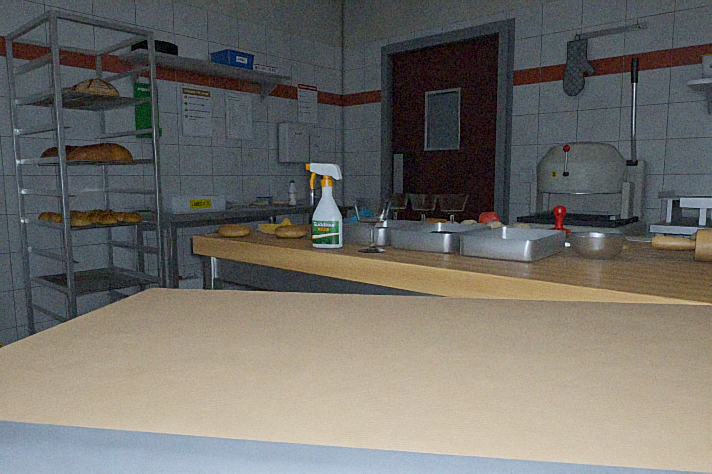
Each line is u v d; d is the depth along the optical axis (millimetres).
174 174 3345
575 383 421
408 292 1173
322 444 327
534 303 687
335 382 425
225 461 301
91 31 2890
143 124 3150
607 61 3090
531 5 3358
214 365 464
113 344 522
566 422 354
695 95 2818
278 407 379
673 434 337
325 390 409
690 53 2814
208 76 3476
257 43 3760
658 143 2956
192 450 315
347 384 421
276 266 1408
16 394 402
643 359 475
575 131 3250
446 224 1532
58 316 2466
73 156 2342
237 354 492
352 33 4359
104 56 2955
